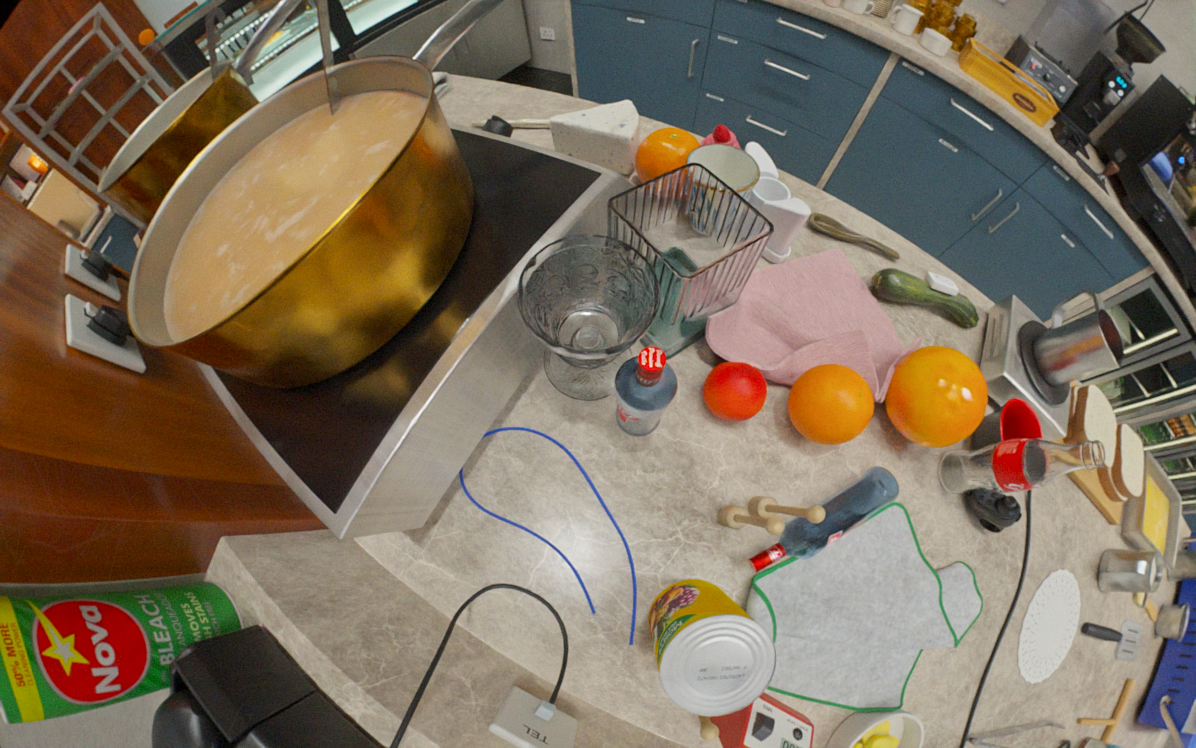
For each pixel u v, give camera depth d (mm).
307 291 140
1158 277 516
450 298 225
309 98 198
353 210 133
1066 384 280
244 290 155
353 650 175
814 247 396
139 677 70
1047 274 911
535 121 451
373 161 180
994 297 1184
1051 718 198
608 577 299
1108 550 258
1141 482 238
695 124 1399
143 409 177
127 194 175
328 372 195
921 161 965
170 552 132
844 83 896
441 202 188
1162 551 229
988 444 289
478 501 319
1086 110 489
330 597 207
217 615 139
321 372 192
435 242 196
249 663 122
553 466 328
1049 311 1010
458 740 153
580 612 290
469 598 274
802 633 264
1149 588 164
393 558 302
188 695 83
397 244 169
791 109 1103
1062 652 228
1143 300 783
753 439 332
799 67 934
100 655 54
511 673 255
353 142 188
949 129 798
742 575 297
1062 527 285
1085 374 234
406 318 207
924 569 280
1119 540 265
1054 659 227
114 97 507
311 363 179
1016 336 304
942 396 250
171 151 183
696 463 327
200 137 202
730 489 320
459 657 239
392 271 176
